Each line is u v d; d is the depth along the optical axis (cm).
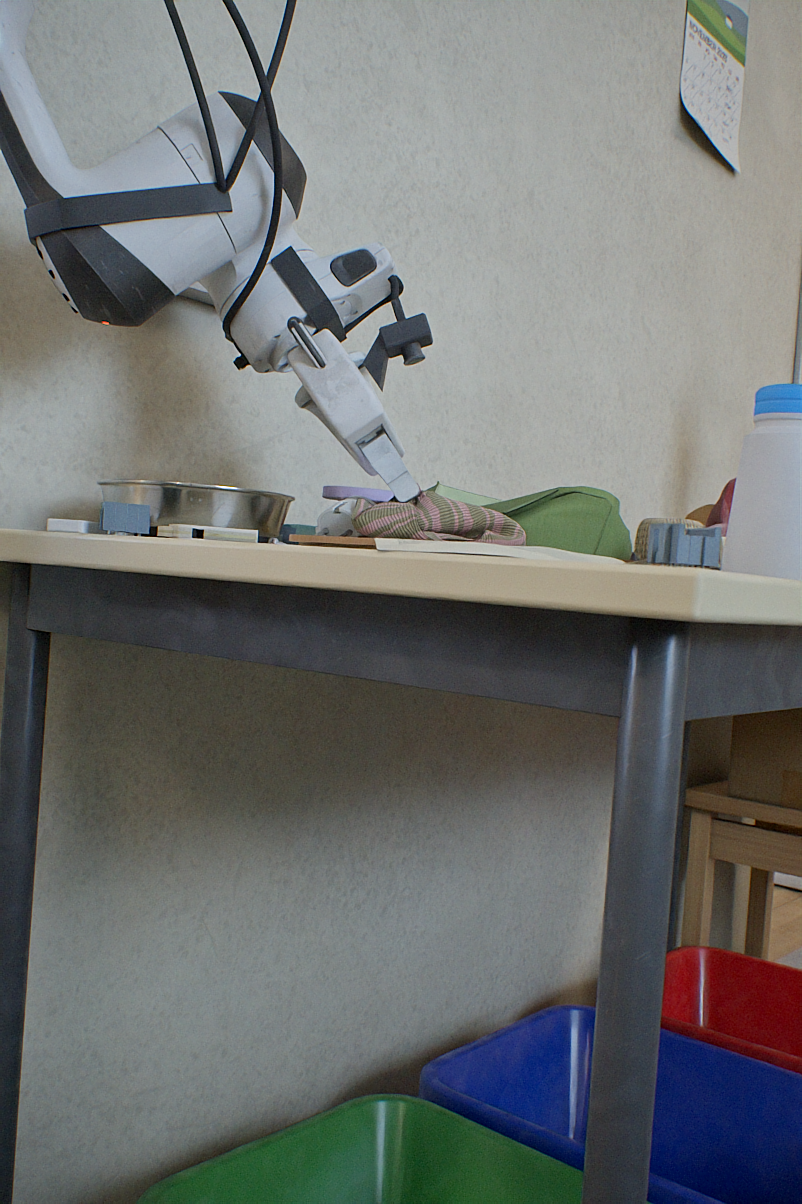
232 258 80.2
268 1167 96.3
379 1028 130.1
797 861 171.5
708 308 181.5
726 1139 121.5
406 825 131.3
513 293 140.2
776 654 62.4
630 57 157.7
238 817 111.0
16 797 84.2
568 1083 131.9
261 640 68.7
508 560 53.2
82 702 96.3
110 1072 101.3
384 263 83.8
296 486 113.9
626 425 164.0
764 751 174.0
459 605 59.7
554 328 147.8
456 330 132.0
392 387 124.1
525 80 139.1
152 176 74.4
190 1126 109.0
